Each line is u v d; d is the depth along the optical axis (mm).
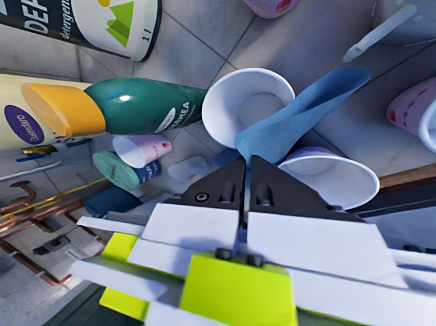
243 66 171
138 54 202
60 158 499
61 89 78
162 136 306
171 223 61
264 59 159
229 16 151
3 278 670
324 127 171
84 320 763
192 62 195
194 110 161
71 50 271
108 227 77
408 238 225
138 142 247
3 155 364
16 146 174
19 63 244
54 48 255
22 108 147
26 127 161
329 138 176
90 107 86
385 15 81
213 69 188
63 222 900
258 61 162
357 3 113
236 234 55
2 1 105
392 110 127
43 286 712
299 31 135
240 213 69
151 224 63
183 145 302
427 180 792
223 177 85
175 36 185
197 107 161
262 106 182
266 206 60
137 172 329
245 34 153
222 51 172
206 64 188
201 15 161
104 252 67
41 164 469
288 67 154
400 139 148
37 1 113
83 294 757
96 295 838
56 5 120
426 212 194
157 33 190
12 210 583
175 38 186
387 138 152
